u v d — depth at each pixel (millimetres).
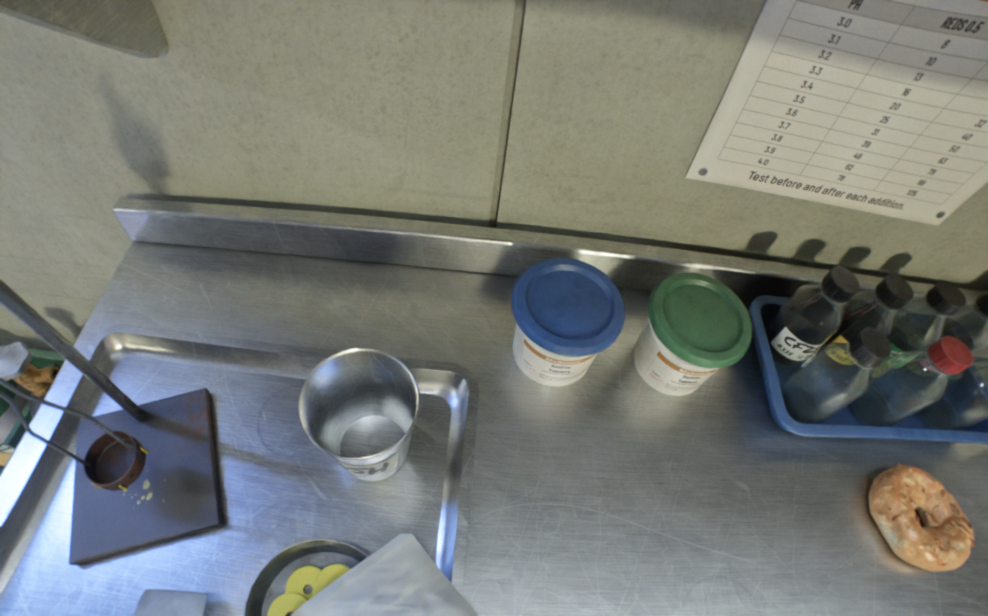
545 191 472
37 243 583
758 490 399
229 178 480
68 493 349
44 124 428
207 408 395
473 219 508
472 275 513
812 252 504
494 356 460
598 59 361
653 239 511
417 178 470
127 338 422
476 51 364
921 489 382
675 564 362
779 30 322
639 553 366
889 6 297
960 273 507
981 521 390
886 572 360
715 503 392
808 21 313
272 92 399
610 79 373
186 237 496
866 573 360
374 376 369
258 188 490
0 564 311
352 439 398
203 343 419
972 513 393
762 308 478
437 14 341
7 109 415
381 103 405
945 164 392
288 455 389
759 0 309
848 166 408
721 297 424
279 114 417
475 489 389
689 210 475
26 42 361
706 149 414
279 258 508
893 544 365
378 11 341
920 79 335
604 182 457
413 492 381
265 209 478
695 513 386
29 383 616
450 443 405
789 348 442
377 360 354
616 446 418
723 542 373
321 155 453
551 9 333
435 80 386
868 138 382
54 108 413
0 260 621
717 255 488
